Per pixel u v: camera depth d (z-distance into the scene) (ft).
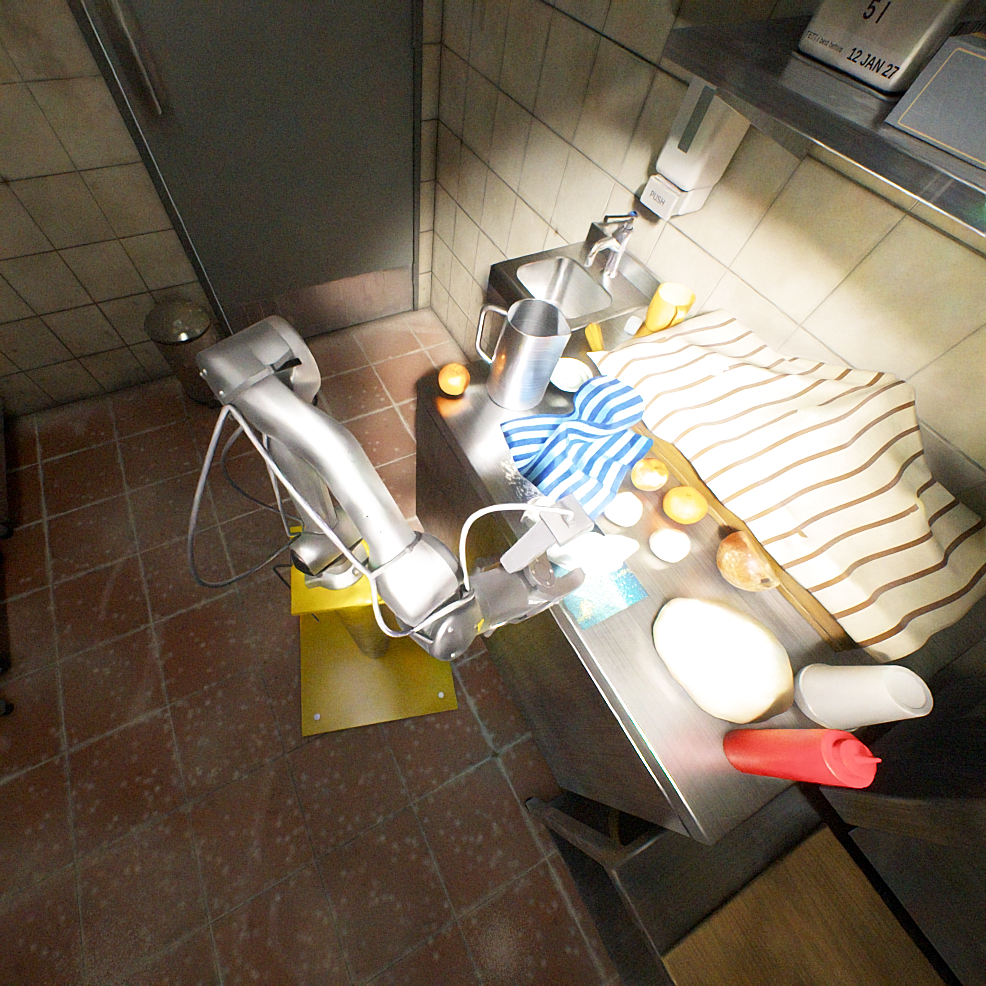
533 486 2.498
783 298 2.690
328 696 4.471
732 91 1.662
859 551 2.040
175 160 4.502
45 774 4.053
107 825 3.896
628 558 2.311
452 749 4.338
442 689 4.565
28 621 4.700
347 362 6.844
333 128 4.877
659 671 2.036
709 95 2.381
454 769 4.256
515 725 4.475
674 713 1.951
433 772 4.234
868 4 1.463
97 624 4.724
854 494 2.145
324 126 4.826
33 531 5.198
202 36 3.892
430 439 3.090
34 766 4.080
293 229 5.562
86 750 4.161
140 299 5.453
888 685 1.657
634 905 2.002
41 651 4.563
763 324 2.849
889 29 1.439
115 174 4.398
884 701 1.656
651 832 2.189
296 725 4.363
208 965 3.503
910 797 1.802
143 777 4.083
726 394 2.440
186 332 5.249
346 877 3.816
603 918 3.290
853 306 2.400
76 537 5.192
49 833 3.848
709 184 2.727
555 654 2.469
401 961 3.577
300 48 4.234
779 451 2.228
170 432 6.006
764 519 2.143
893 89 1.486
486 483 2.490
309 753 4.253
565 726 2.789
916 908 1.952
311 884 3.779
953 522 2.149
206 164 4.641
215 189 4.855
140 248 5.010
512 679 3.555
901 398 2.334
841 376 2.531
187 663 4.585
